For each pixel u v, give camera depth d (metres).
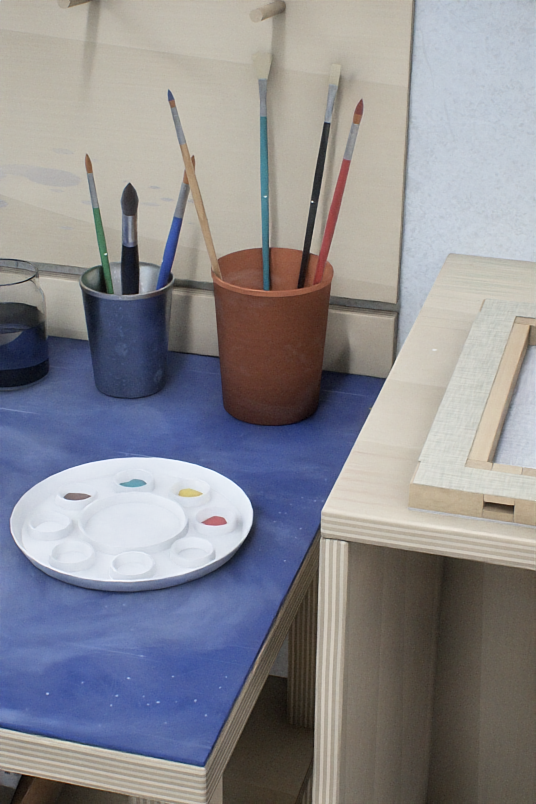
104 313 1.245
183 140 1.162
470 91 1.216
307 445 1.211
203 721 0.892
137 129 1.295
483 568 1.389
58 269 1.392
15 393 1.291
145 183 1.315
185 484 1.135
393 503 0.889
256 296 1.181
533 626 1.401
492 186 1.245
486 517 0.870
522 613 1.398
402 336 1.326
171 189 1.310
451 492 0.870
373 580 0.996
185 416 1.255
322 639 0.921
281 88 1.244
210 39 1.243
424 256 1.288
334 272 1.302
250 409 1.236
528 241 1.257
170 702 0.908
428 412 0.999
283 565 1.048
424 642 1.323
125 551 1.047
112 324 1.247
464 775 1.497
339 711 0.941
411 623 1.219
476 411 0.959
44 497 1.120
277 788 1.313
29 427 1.234
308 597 1.327
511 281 1.216
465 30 1.197
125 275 1.220
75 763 0.884
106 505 1.109
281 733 1.381
